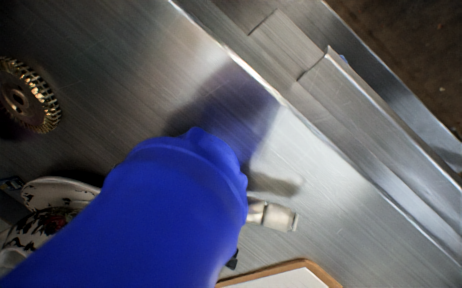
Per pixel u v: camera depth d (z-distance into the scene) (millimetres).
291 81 198
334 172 188
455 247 211
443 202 229
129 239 113
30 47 216
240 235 269
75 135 265
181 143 162
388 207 190
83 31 190
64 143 279
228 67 169
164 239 119
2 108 264
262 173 211
